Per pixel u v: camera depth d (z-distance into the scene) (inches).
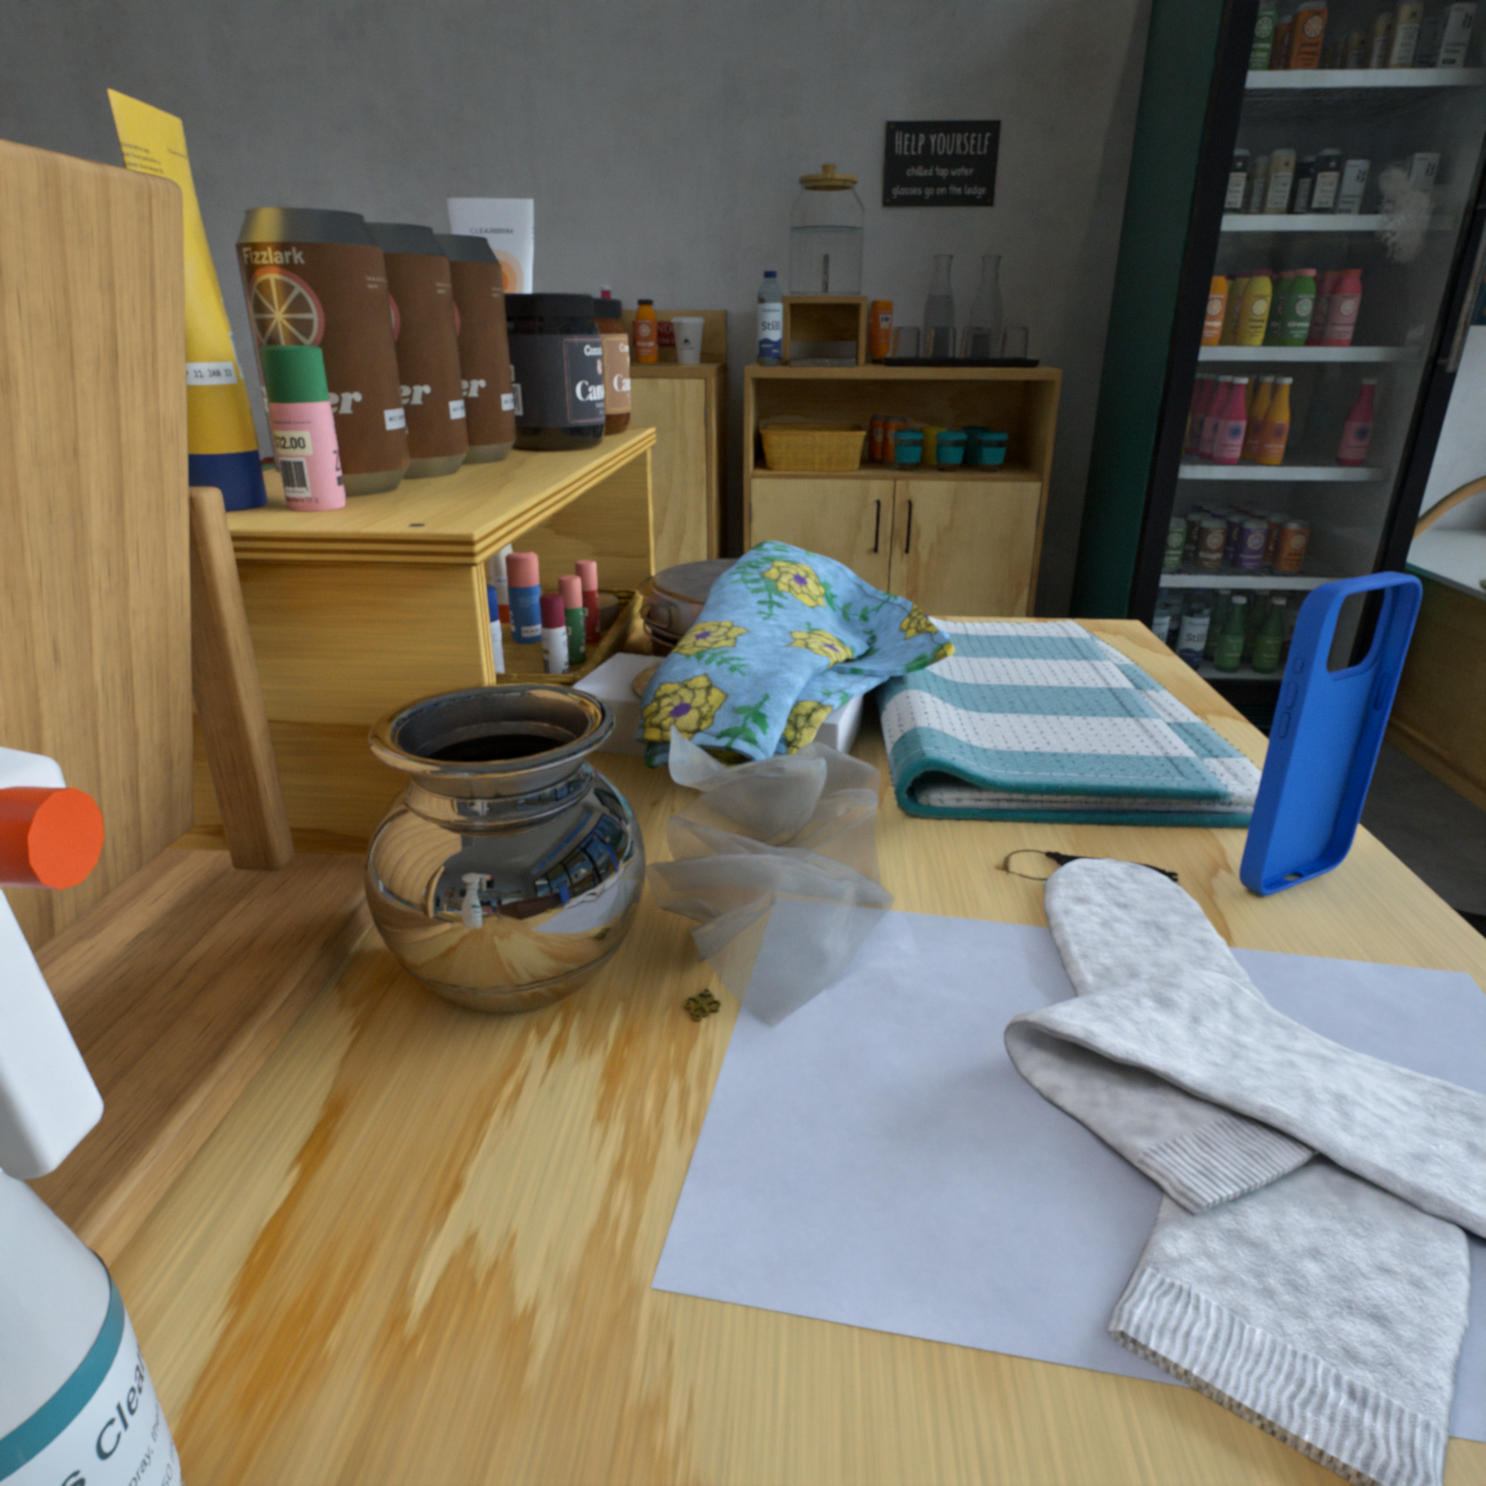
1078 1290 10.85
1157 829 20.92
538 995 14.53
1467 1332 10.41
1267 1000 15.57
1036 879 18.84
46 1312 6.87
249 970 15.04
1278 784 17.29
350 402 18.82
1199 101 82.59
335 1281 10.94
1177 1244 11.15
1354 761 18.92
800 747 21.78
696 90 102.42
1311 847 19.30
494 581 33.56
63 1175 11.38
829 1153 12.64
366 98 104.80
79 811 5.37
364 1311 10.60
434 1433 9.44
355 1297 10.76
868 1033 14.80
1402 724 99.08
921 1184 12.19
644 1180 12.25
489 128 105.10
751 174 105.08
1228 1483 9.05
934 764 20.79
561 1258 11.22
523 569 31.05
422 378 21.11
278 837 17.68
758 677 22.41
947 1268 11.10
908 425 113.31
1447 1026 15.00
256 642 17.59
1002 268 106.92
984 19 98.32
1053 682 27.12
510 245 27.86
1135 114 100.56
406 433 20.45
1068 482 115.23
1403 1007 15.42
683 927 17.43
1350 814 19.18
